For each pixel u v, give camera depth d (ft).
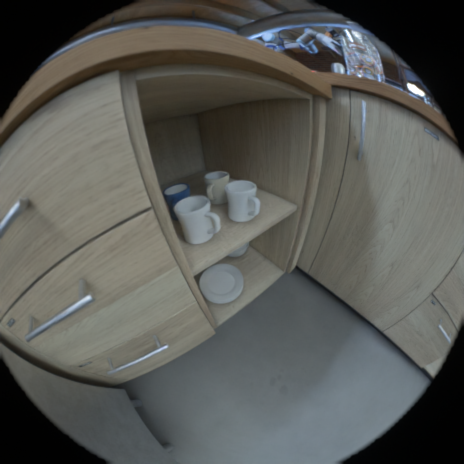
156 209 0.642
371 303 1.321
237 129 1.653
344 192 1.248
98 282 0.535
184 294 0.954
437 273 0.393
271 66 0.398
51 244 0.329
